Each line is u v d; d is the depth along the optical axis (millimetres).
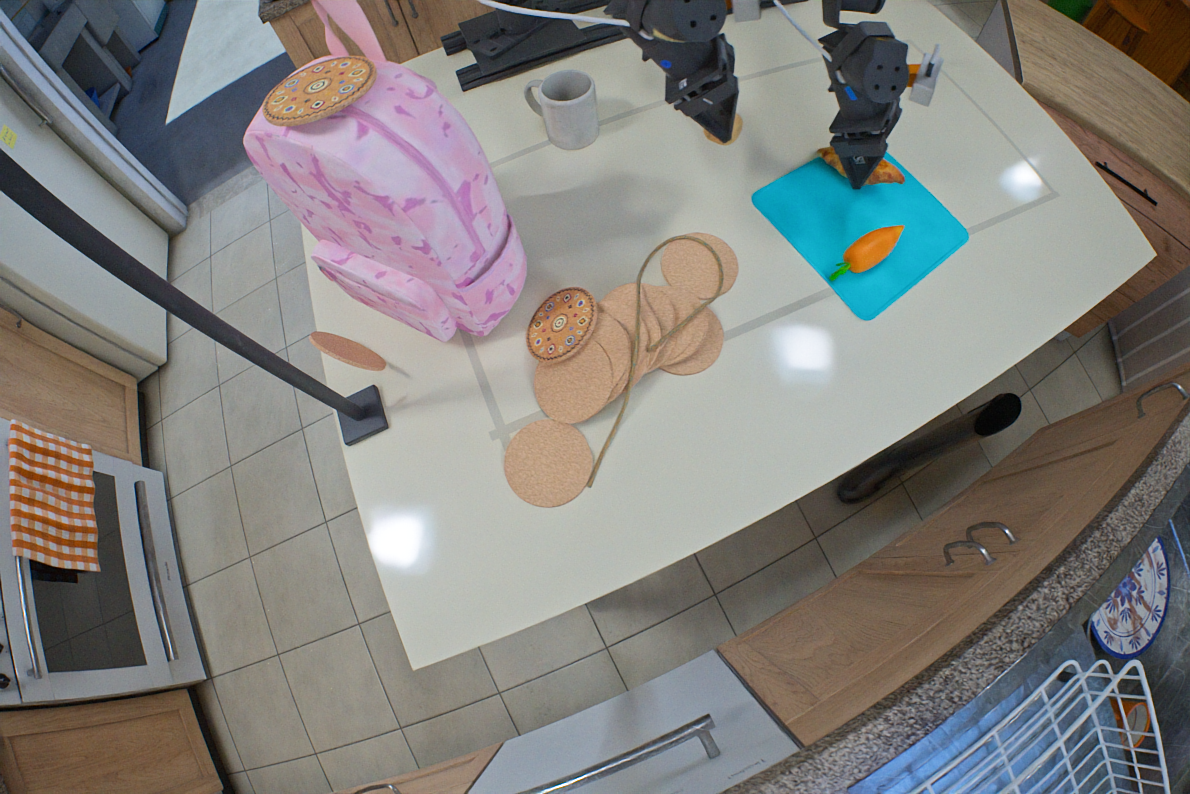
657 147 714
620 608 1301
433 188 381
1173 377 765
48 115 982
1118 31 1726
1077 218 666
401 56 1297
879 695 516
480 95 773
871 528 1342
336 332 630
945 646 531
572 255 653
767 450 559
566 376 572
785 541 1344
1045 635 439
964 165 700
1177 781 319
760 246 650
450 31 1307
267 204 1847
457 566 526
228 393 1554
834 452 555
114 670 837
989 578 634
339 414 578
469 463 565
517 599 513
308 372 1568
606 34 788
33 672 563
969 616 565
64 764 550
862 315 609
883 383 580
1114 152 823
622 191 687
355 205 386
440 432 579
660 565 521
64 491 890
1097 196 684
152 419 1531
